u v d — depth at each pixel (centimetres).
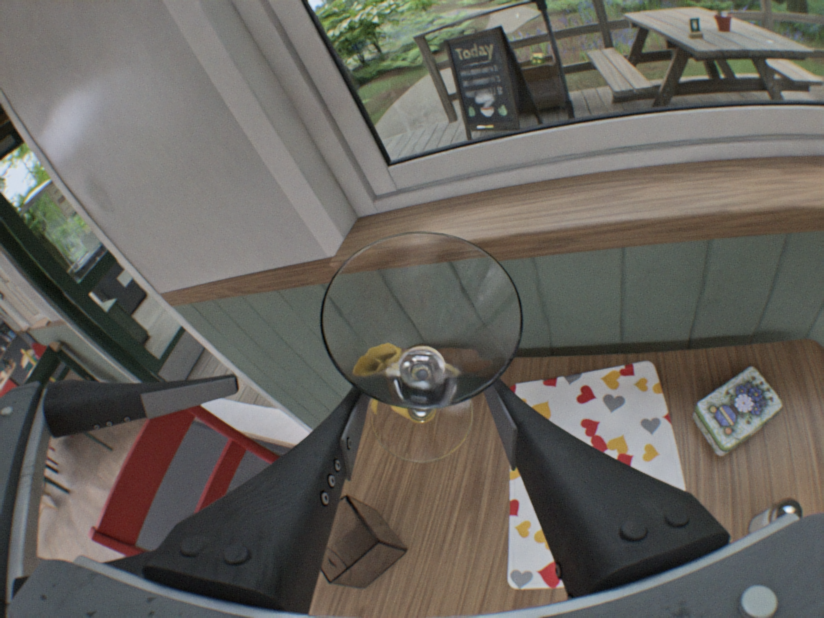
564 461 6.8
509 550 34.2
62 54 33.2
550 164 39.8
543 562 31.8
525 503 37.4
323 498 6.7
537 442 7.8
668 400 38.0
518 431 8.7
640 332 47.9
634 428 37.7
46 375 199.8
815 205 21.2
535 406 45.6
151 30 30.6
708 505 27.6
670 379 39.6
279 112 39.6
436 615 31.6
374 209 51.8
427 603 33.0
